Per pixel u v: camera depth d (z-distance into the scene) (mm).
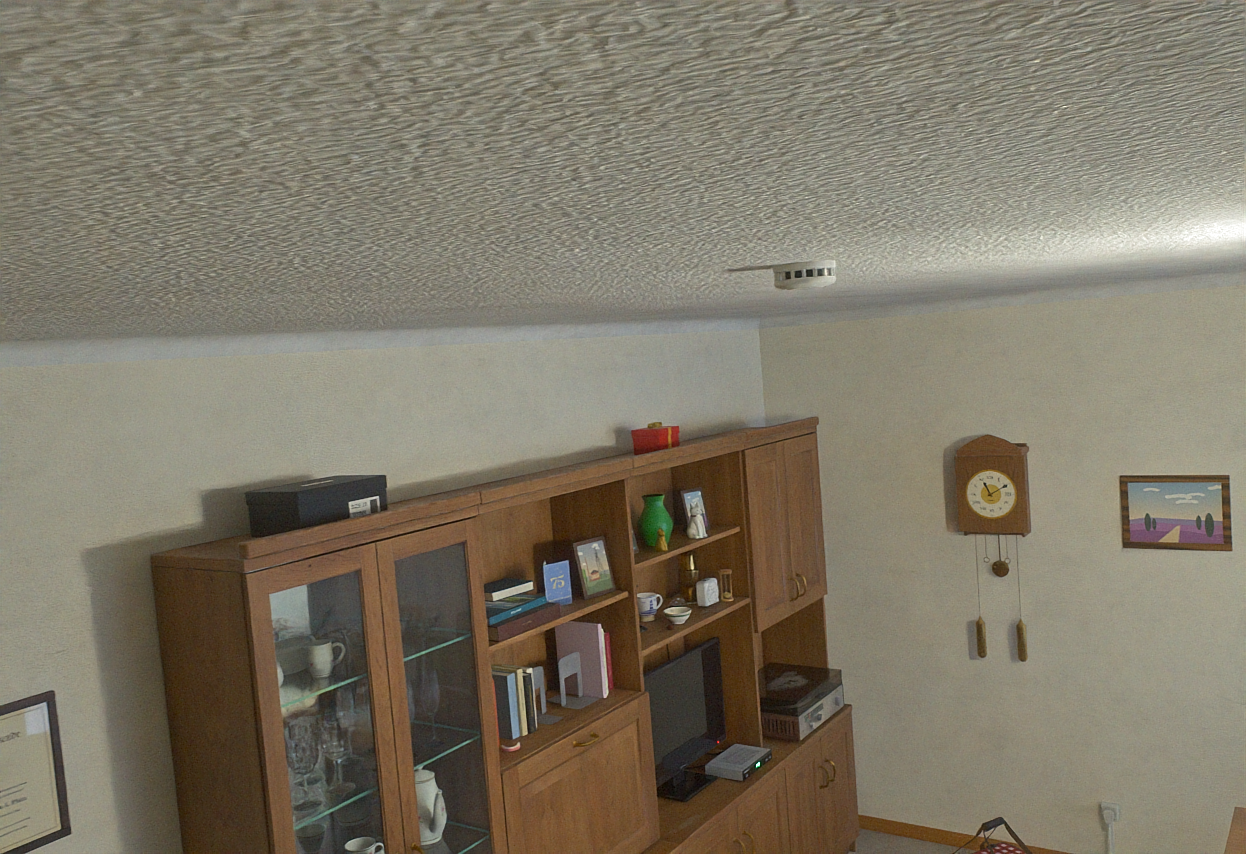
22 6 389
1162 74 650
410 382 3418
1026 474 4734
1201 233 2009
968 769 5052
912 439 5042
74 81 486
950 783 5108
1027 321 4698
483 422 3699
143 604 2648
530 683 3462
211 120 576
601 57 516
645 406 4547
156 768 2665
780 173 908
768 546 4604
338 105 566
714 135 725
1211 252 2699
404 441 3389
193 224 927
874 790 5332
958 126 763
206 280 1404
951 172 981
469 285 1840
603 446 4285
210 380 2820
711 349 5028
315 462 3097
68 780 2483
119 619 2596
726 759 4414
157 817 2663
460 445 3601
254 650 2453
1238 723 4394
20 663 2402
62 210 809
